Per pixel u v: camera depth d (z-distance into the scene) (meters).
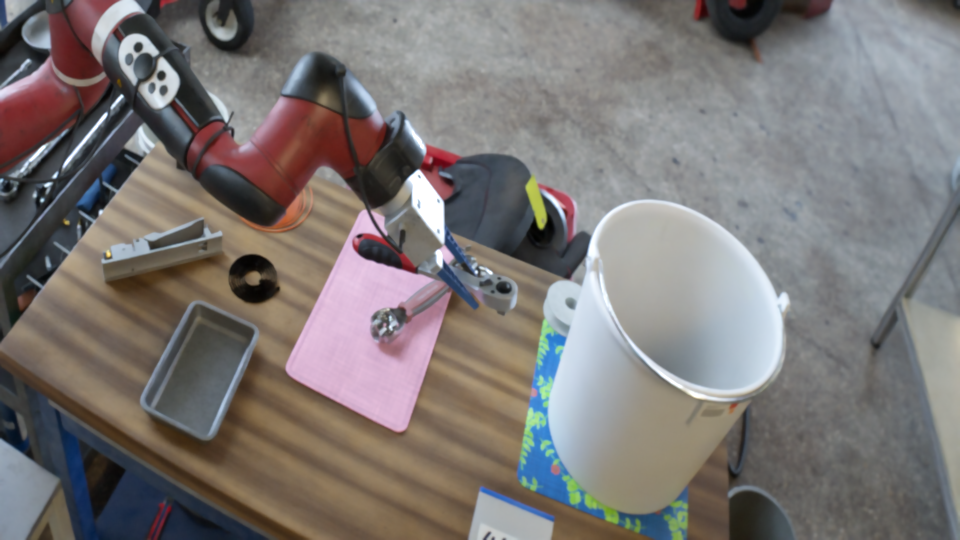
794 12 4.286
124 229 1.317
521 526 0.975
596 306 0.944
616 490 0.973
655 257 1.112
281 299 1.245
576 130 3.146
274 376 1.131
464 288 0.970
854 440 2.032
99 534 1.510
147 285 1.232
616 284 1.136
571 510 0.996
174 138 0.910
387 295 1.271
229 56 3.273
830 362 2.273
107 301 1.195
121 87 0.963
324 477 1.012
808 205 2.905
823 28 4.179
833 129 3.360
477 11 3.801
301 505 0.977
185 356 1.133
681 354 1.124
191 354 1.137
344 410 1.098
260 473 1.006
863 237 2.773
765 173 3.046
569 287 1.288
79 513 1.349
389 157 0.905
